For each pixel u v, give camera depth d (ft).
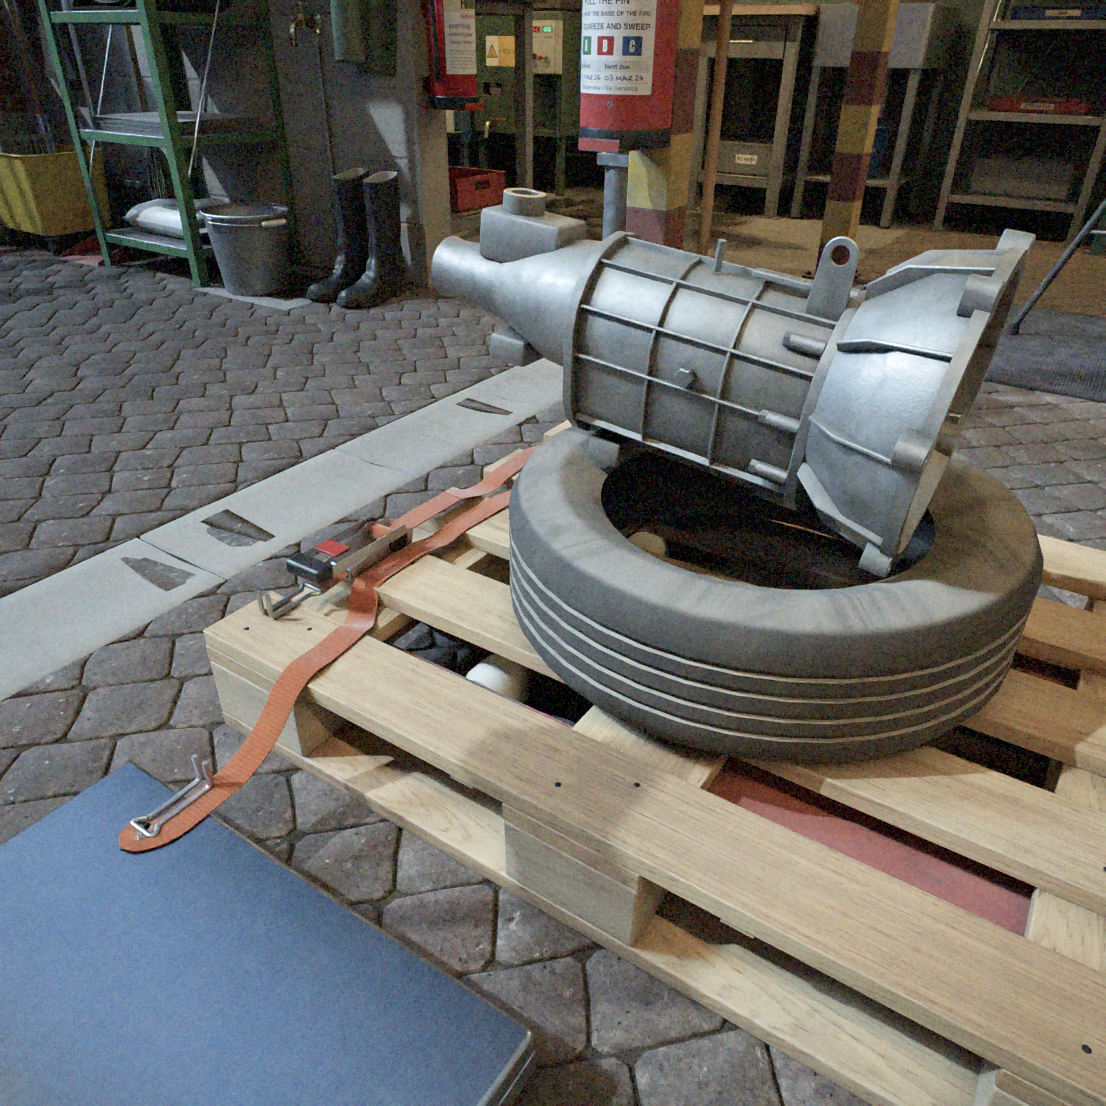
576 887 2.531
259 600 3.210
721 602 2.408
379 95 8.901
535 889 2.662
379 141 9.155
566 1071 2.280
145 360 7.324
